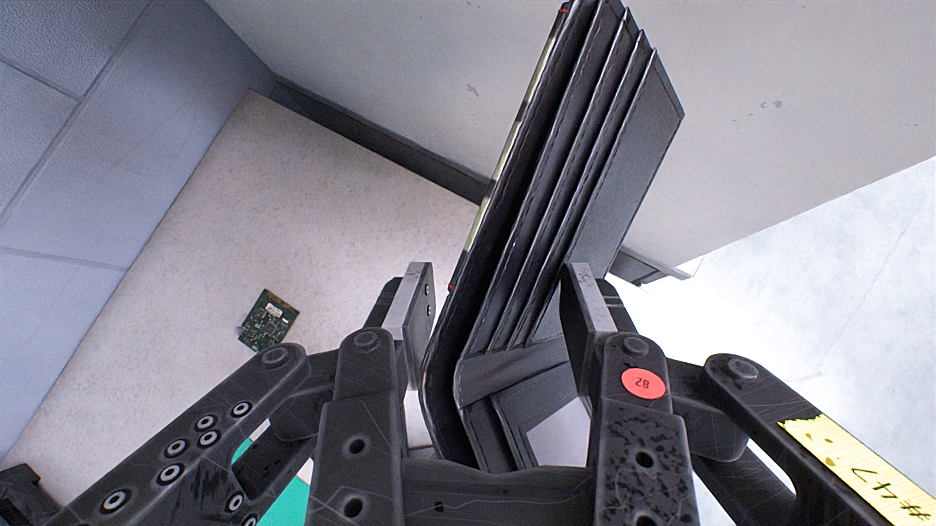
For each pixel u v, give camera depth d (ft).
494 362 0.398
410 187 1.728
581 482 0.185
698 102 0.677
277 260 1.767
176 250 1.863
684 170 0.879
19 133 1.331
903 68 0.463
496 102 1.047
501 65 0.883
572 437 0.445
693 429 0.246
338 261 1.719
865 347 3.751
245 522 0.231
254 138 1.907
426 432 1.528
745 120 0.659
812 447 0.189
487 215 0.297
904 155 0.564
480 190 1.915
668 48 0.610
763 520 0.219
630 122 0.358
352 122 2.024
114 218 1.732
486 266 0.332
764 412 0.210
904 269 3.816
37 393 1.812
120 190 1.698
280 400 0.244
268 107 1.927
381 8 0.929
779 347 3.866
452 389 0.370
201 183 1.909
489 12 0.748
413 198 1.716
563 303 0.392
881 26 0.437
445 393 0.362
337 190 1.783
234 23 1.588
